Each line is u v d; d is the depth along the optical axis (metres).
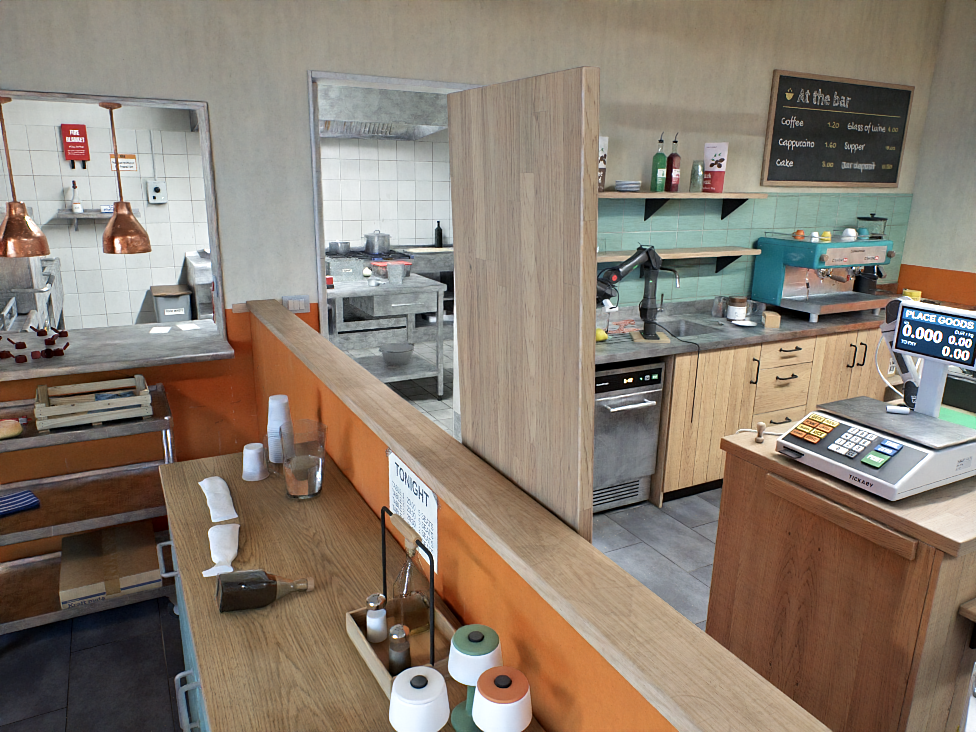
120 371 2.867
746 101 4.091
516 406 1.262
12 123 5.683
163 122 6.183
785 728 0.737
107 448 2.915
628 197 3.578
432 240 7.664
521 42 3.340
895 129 4.744
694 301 4.265
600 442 3.471
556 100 1.003
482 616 1.225
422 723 0.907
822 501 1.883
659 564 3.202
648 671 0.818
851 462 1.870
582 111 0.955
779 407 3.986
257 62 2.826
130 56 2.619
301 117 2.956
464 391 1.454
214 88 2.776
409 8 3.056
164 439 2.945
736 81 4.019
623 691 0.872
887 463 1.821
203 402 3.053
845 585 1.867
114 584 2.580
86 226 6.101
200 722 1.558
